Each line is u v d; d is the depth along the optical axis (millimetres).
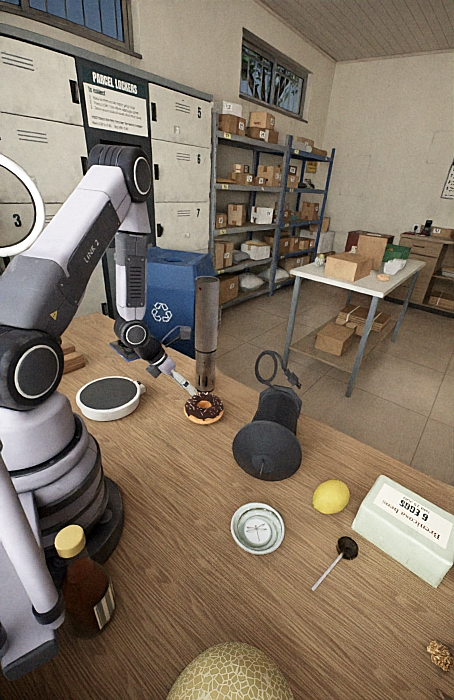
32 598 256
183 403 890
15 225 1738
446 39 3445
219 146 3260
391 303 4415
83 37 2054
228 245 3266
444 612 490
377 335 2858
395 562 550
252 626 457
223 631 449
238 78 3147
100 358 1062
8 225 1714
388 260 2699
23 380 354
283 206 3743
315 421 865
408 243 4017
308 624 464
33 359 362
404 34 3436
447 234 4064
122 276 592
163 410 858
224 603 479
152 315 2214
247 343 3010
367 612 482
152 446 743
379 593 506
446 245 4112
